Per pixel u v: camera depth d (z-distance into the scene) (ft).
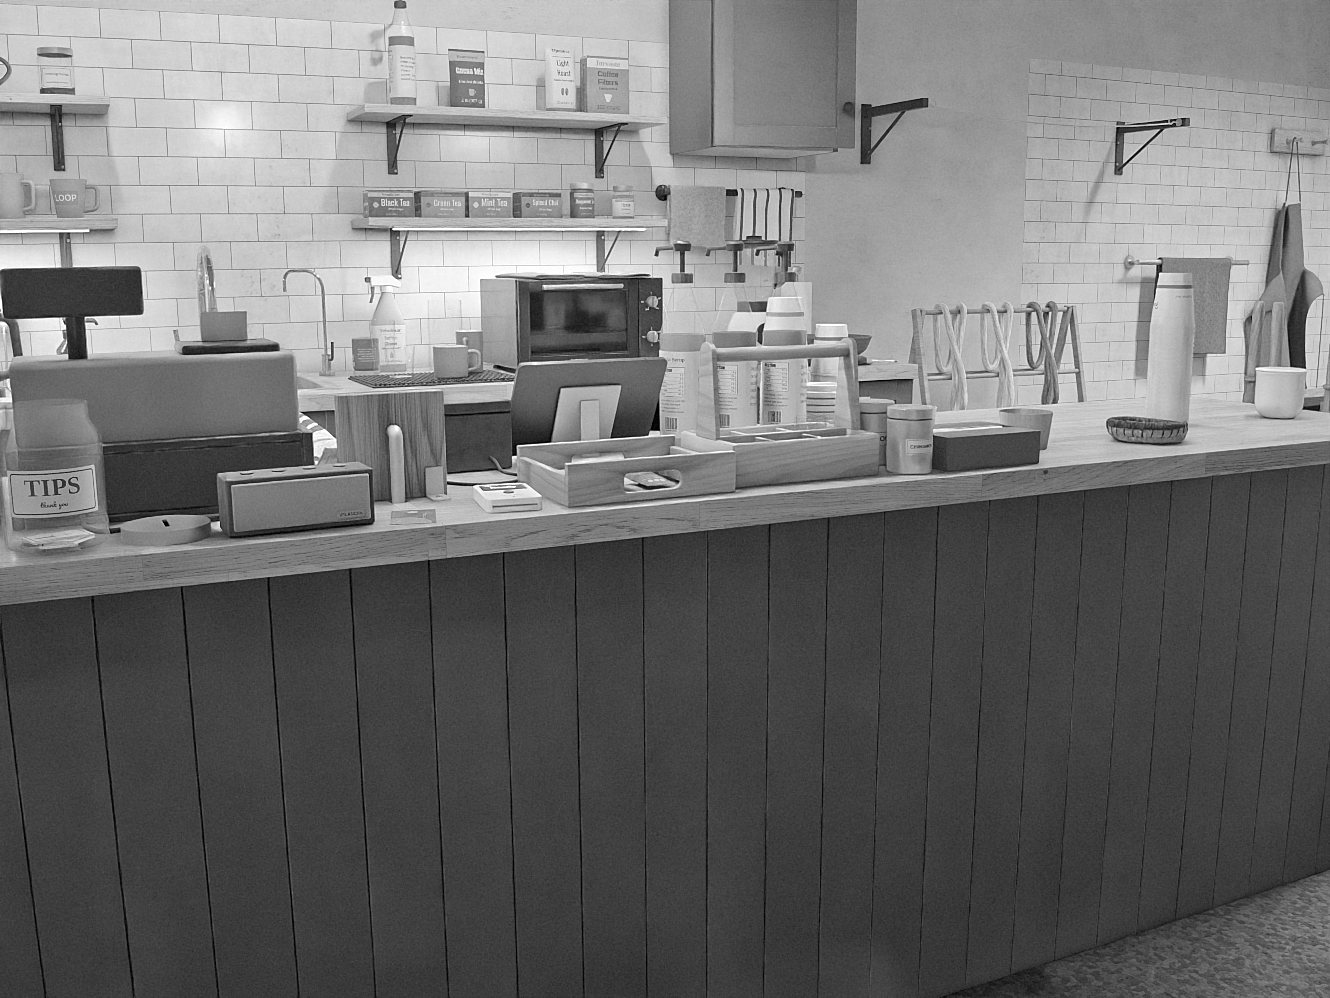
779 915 6.423
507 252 12.637
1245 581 7.526
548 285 11.292
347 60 11.669
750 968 6.401
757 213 13.430
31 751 4.758
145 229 11.169
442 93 12.097
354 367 11.478
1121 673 7.194
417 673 5.378
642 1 12.801
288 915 5.306
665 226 12.540
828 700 6.328
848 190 14.204
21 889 4.821
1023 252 15.410
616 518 5.243
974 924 7.026
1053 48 15.108
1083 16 15.226
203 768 5.052
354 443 5.352
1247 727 7.760
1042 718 6.983
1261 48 16.593
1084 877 7.348
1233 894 7.982
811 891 6.486
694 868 6.151
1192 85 16.164
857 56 13.972
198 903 5.131
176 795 5.023
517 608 5.526
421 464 5.492
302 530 4.849
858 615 6.321
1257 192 16.979
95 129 10.857
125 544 4.622
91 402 4.970
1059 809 7.162
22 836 4.793
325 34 11.546
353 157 11.842
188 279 11.395
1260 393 8.098
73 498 4.406
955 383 13.826
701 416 5.901
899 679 6.501
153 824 5.002
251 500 4.697
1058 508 6.777
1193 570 7.312
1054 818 7.157
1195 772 7.618
